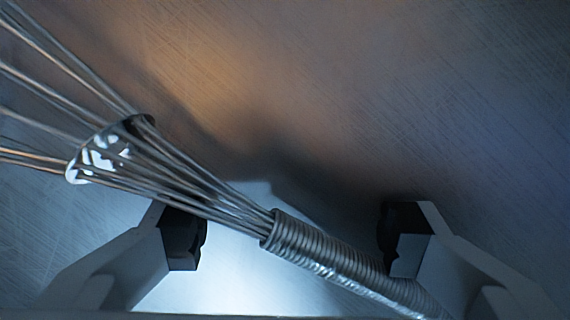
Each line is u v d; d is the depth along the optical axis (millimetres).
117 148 108
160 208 94
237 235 114
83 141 75
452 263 82
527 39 97
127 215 113
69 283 70
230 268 118
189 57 100
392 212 96
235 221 90
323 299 120
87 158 79
